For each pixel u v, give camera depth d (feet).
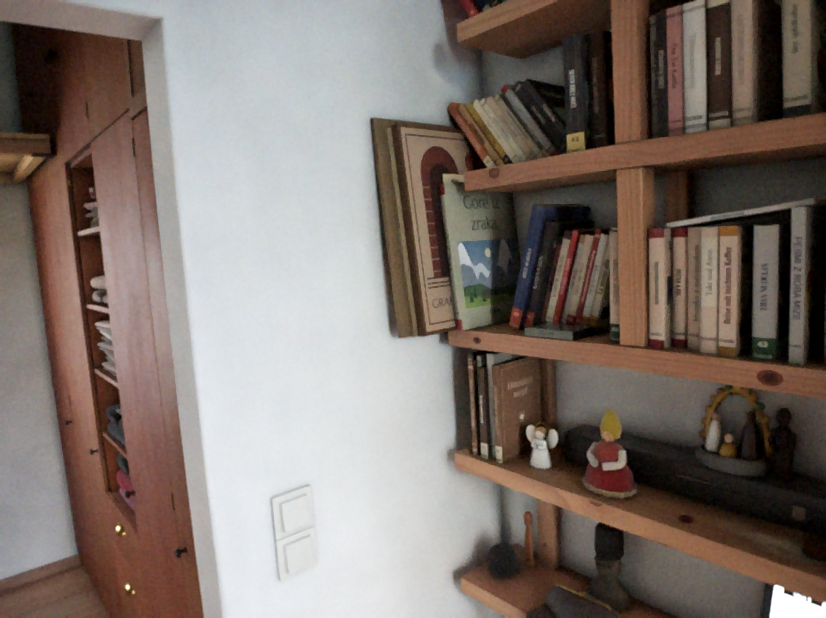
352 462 3.737
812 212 2.407
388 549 3.973
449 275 3.884
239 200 3.153
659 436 3.607
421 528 4.169
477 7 3.732
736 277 2.593
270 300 3.304
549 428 4.159
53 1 2.538
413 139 3.750
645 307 2.929
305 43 3.367
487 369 3.924
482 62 4.346
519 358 4.025
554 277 3.616
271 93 3.243
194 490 3.303
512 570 4.187
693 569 3.524
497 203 4.156
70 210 7.415
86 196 7.475
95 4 2.636
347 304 3.654
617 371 3.785
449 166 3.948
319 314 3.523
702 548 2.800
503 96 3.750
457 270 3.853
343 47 3.540
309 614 3.572
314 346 3.510
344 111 3.569
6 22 9.932
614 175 3.273
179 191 2.942
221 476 3.157
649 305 2.926
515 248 4.255
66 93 6.797
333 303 3.585
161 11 2.828
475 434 4.034
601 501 3.244
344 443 3.689
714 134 2.539
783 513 2.821
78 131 6.488
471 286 3.930
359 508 3.792
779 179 2.922
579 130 3.135
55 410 10.781
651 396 3.619
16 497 10.400
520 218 4.252
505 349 3.649
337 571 3.698
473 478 4.510
